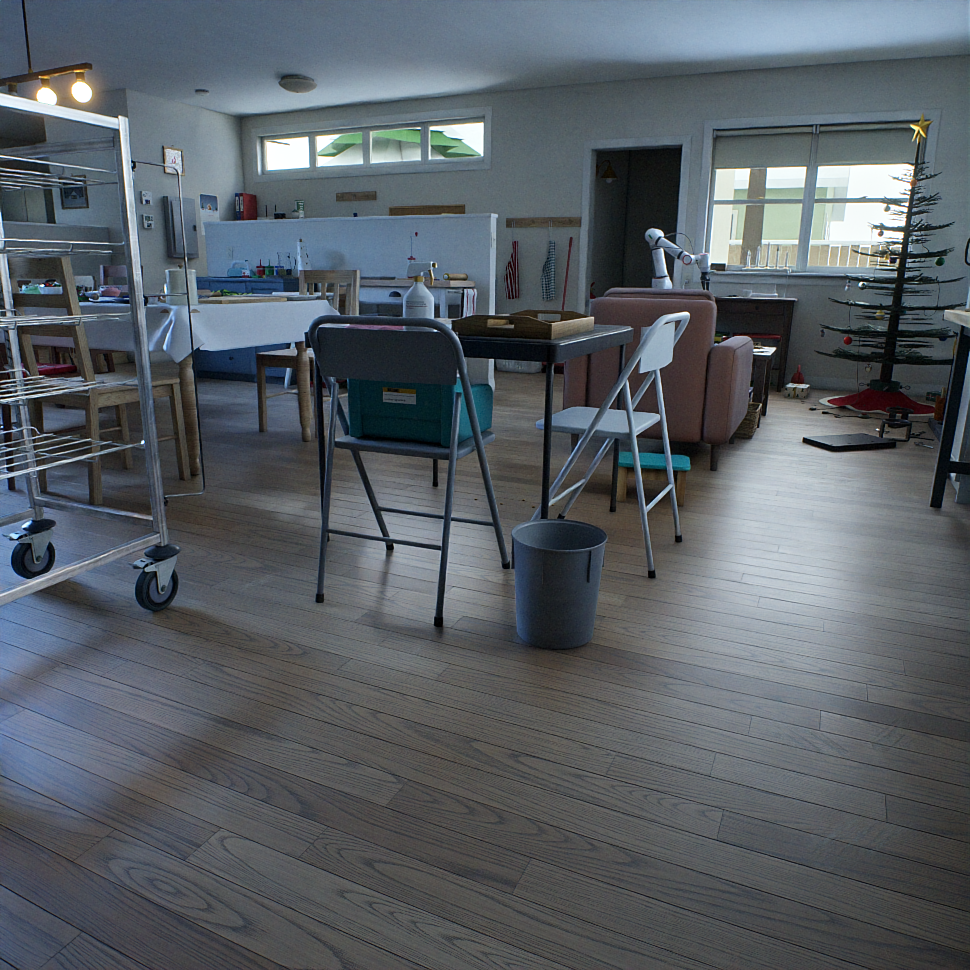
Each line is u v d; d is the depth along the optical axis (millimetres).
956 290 5827
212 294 3813
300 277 4517
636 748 1459
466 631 1937
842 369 6318
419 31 5272
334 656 1799
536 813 1277
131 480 3297
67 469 3468
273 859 1164
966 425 3048
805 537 2681
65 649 1804
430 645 1861
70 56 5847
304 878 1128
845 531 2751
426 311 2265
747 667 1771
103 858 1154
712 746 1467
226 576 2264
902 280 5166
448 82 6679
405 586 2213
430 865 1158
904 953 1002
